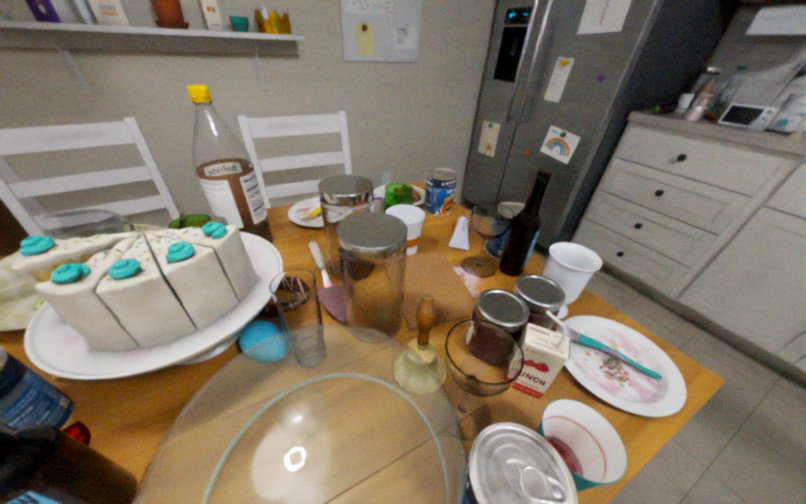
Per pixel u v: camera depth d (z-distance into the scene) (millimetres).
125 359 322
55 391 356
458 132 2185
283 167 1168
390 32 1582
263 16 1229
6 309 498
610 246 1738
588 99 1447
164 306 318
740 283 1293
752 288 1265
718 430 1110
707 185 1295
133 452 339
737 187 1217
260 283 429
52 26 959
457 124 2140
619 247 1695
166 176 1471
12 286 509
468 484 243
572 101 1515
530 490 235
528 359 377
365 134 1847
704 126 1246
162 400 388
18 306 504
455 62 1867
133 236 358
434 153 2187
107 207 1018
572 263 524
